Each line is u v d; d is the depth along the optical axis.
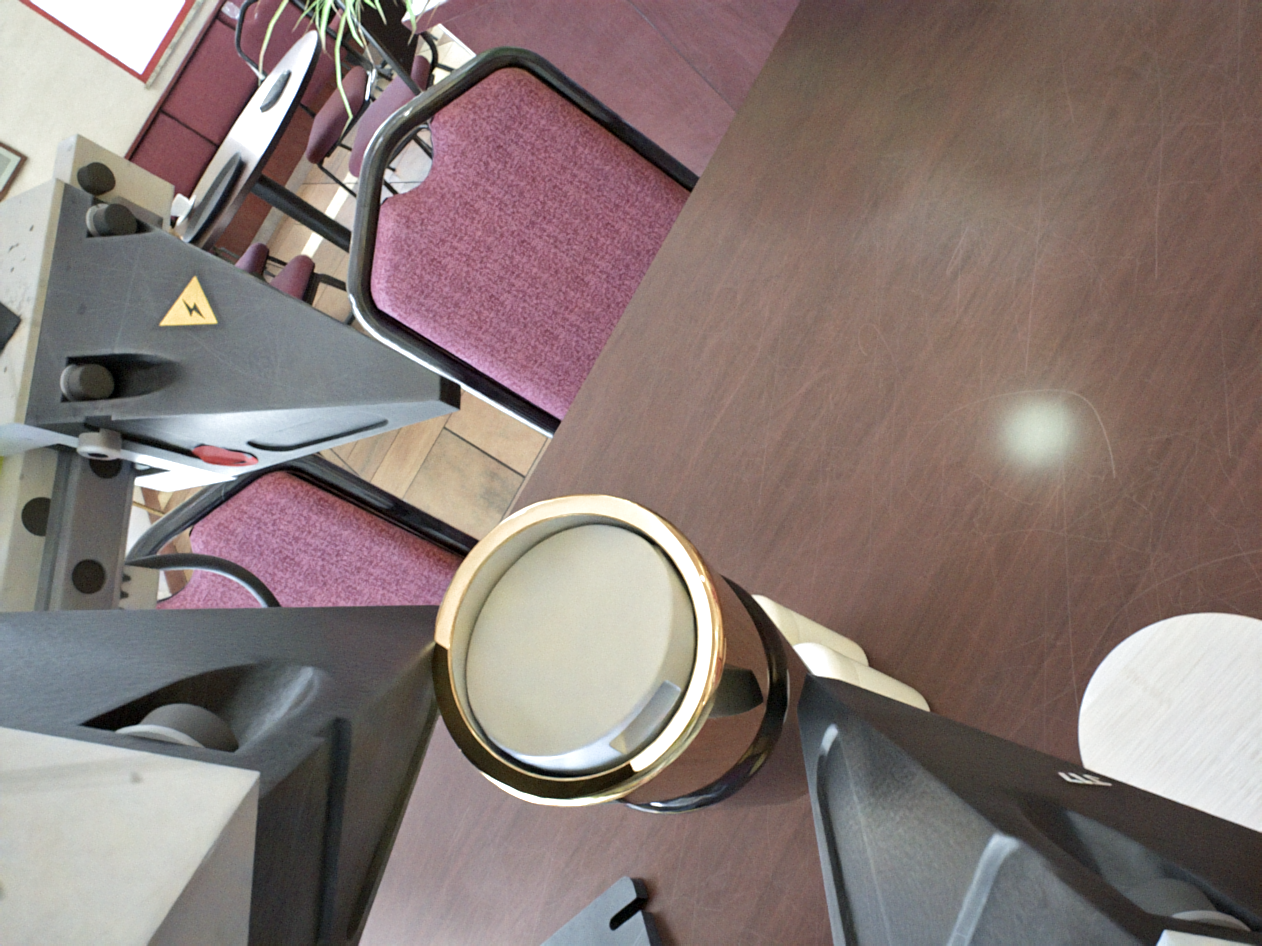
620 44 1.363
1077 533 0.442
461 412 2.796
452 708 0.079
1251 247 0.442
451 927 0.646
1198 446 0.419
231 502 1.023
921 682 0.467
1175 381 0.440
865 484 0.551
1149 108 0.521
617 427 0.771
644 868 0.544
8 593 0.145
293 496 1.030
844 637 0.493
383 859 0.076
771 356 0.666
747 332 0.699
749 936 0.475
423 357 1.083
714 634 0.075
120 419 0.135
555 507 0.083
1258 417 0.406
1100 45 0.569
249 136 3.380
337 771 0.055
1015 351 0.515
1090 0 0.592
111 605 0.154
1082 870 0.050
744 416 0.659
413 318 1.058
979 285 0.554
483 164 1.056
